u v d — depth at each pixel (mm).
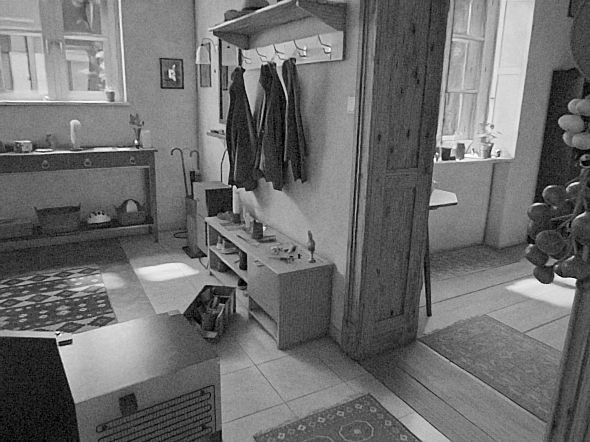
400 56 2030
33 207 3839
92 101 4065
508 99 3885
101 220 3862
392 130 2107
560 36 3956
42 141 3758
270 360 2323
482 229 4309
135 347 1485
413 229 2320
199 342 1528
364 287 2242
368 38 1982
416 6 2010
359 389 2106
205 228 3427
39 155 3454
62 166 3581
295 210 2797
